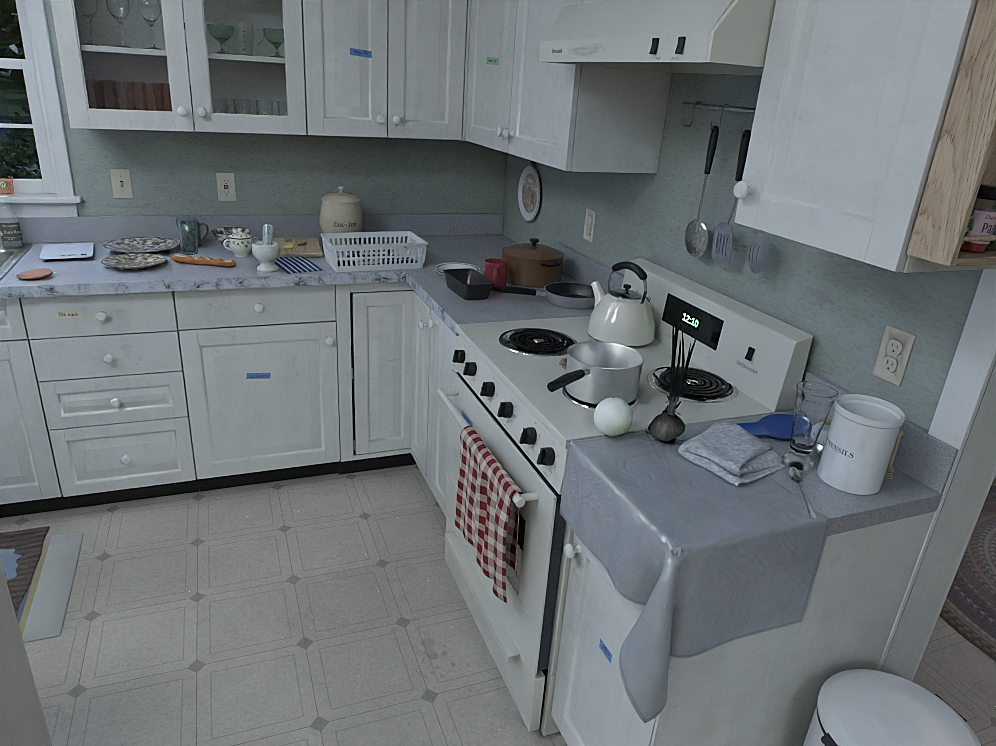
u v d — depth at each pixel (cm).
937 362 135.9
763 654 134.8
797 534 122.7
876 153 108.8
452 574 236.5
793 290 169.1
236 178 288.7
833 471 134.7
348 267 258.2
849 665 148.7
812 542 125.1
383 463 305.5
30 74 253.9
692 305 194.3
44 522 255.7
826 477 136.4
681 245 208.9
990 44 91.4
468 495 186.4
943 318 133.9
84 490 255.8
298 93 255.8
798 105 122.0
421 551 254.9
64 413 243.6
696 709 133.8
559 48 176.9
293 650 207.4
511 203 326.7
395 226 318.9
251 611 221.1
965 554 272.9
